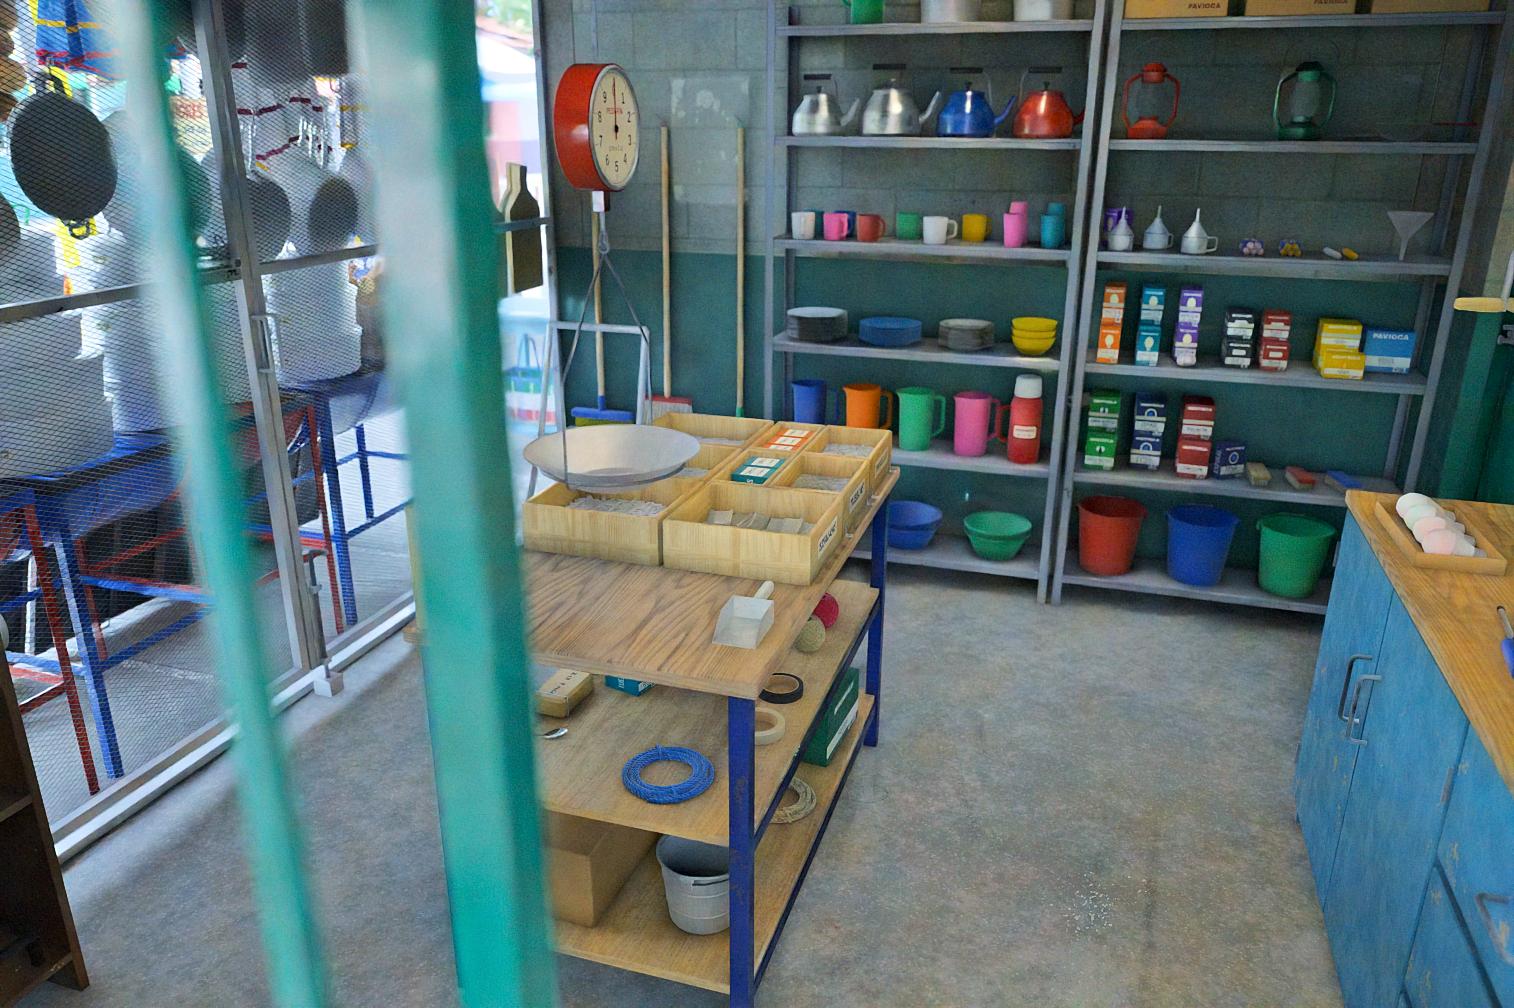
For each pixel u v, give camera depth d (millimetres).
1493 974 1393
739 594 2033
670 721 2222
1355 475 3723
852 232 3870
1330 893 2217
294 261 2976
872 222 3697
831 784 2564
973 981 2198
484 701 446
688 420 2885
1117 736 3073
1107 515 3970
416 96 369
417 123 372
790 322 3936
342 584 3674
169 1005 2128
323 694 3264
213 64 2641
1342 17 3086
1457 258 3185
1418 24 3038
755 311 4188
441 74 366
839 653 2508
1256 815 2727
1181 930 2339
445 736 458
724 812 1932
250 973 2209
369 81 373
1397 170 3403
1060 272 3804
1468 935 1512
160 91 273
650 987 2178
